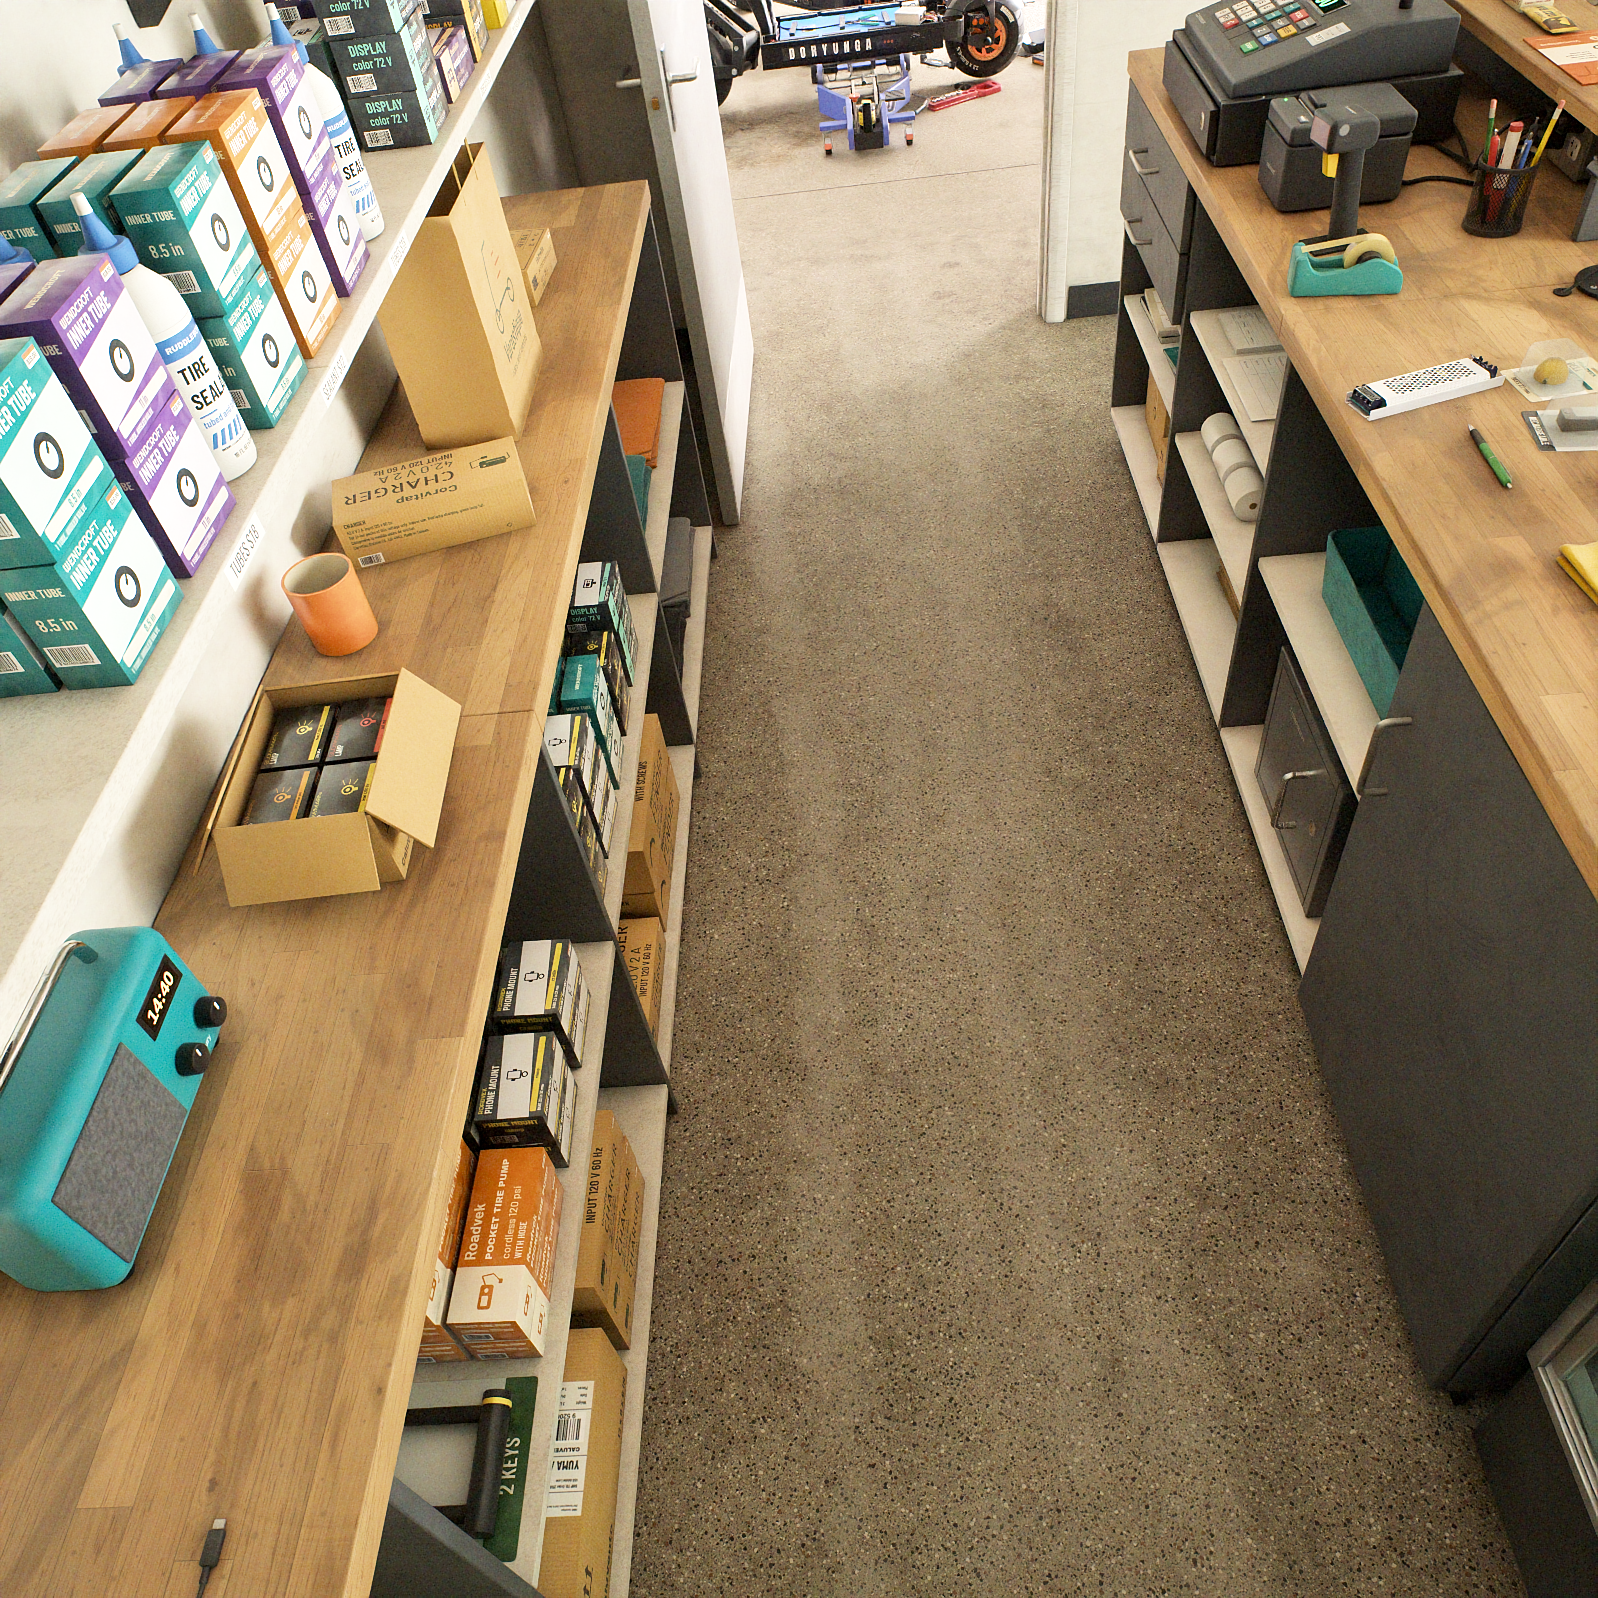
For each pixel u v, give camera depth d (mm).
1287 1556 1520
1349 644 1866
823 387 3604
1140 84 2496
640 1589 1573
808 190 4620
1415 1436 1594
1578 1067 1133
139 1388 910
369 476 1631
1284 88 2042
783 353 3773
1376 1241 1767
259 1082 1082
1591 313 1669
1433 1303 1507
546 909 1632
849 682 2711
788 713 2664
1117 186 3445
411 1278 945
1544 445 1475
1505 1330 1392
